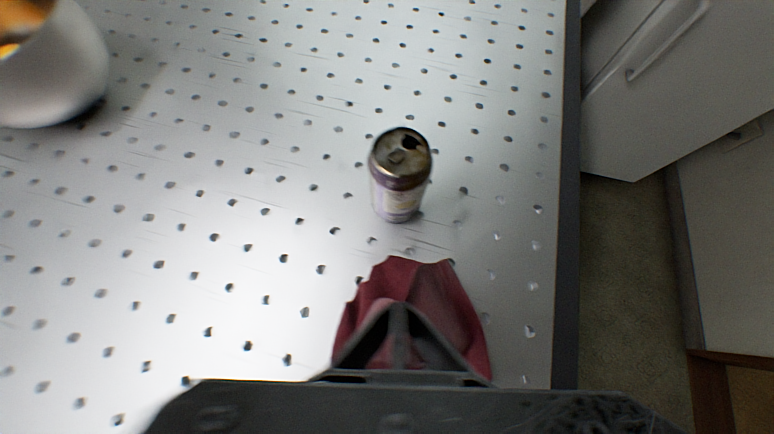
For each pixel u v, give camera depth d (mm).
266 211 367
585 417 53
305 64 456
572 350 290
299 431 54
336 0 520
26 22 419
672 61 718
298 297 313
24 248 341
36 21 423
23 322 307
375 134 399
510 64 448
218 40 483
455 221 349
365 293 295
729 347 870
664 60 721
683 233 1105
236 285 319
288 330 300
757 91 724
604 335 1013
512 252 329
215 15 510
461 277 319
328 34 483
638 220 1182
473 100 420
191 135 404
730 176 989
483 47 464
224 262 330
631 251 1131
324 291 315
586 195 1232
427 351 117
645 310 1043
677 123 877
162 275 325
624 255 1125
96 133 409
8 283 324
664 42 684
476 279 317
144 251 337
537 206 356
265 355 291
